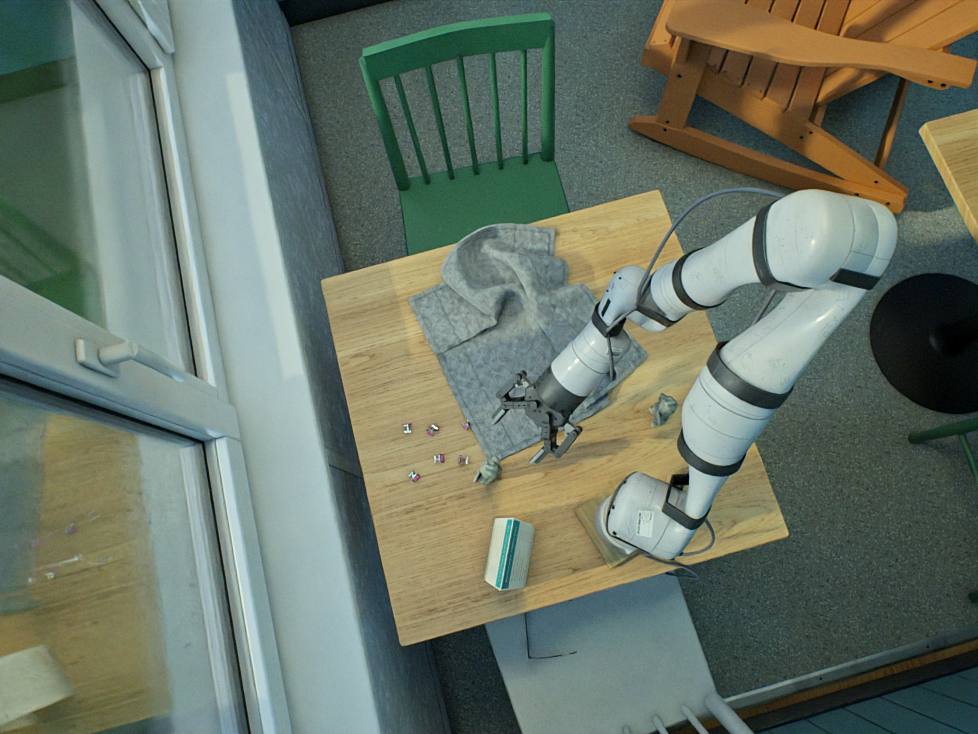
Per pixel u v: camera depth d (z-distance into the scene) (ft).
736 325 6.709
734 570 6.113
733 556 6.145
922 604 5.966
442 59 4.533
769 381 2.355
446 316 4.276
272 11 7.011
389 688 4.240
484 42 4.451
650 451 4.017
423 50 4.404
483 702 5.922
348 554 4.149
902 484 6.241
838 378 6.525
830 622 5.963
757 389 2.352
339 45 7.790
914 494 6.213
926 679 5.485
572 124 7.381
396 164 5.276
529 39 4.461
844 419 6.421
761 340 2.387
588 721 4.498
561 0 7.815
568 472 4.007
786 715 5.567
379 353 4.251
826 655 5.895
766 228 2.173
